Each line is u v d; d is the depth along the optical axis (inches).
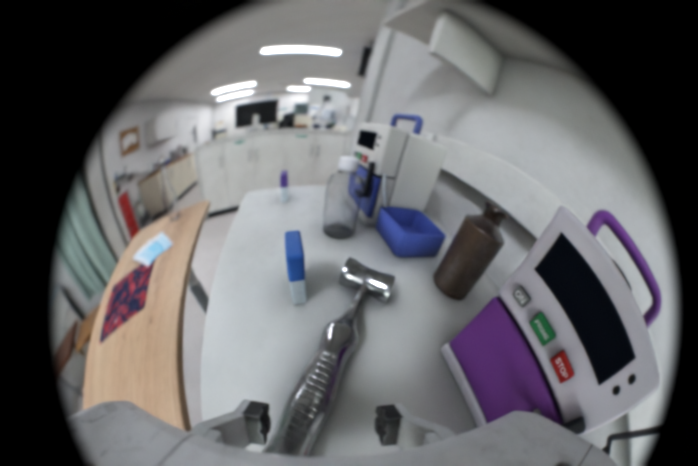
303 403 4.82
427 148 9.61
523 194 8.10
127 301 6.33
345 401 6.30
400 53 10.51
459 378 7.28
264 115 52.23
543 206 7.00
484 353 5.93
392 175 10.94
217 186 59.15
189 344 34.64
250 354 6.43
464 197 14.89
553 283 3.19
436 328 9.25
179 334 7.43
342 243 11.91
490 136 9.34
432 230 13.16
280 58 35.45
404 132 8.38
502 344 5.15
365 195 12.10
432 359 8.10
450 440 2.01
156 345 6.20
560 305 3.05
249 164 59.76
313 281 9.39
